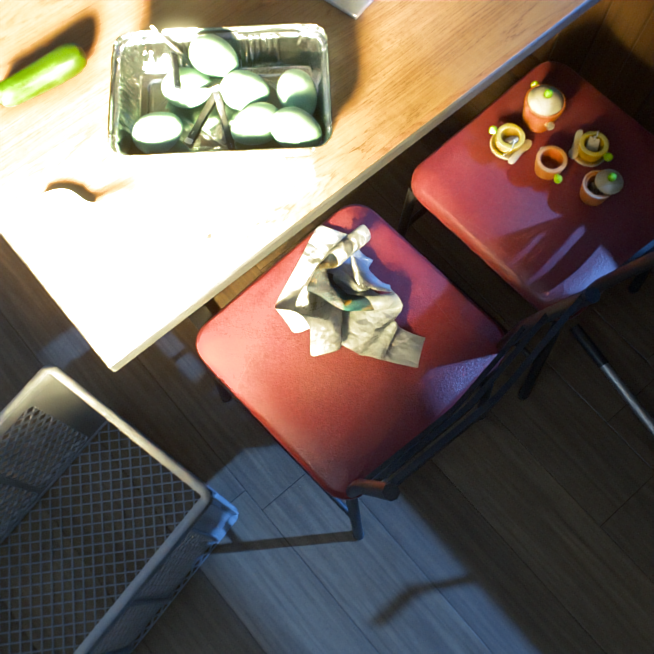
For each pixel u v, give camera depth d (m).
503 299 1.881
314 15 1.248
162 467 1.759
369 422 1.300
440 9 1.250
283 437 1.304
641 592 1.669
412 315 1.358
